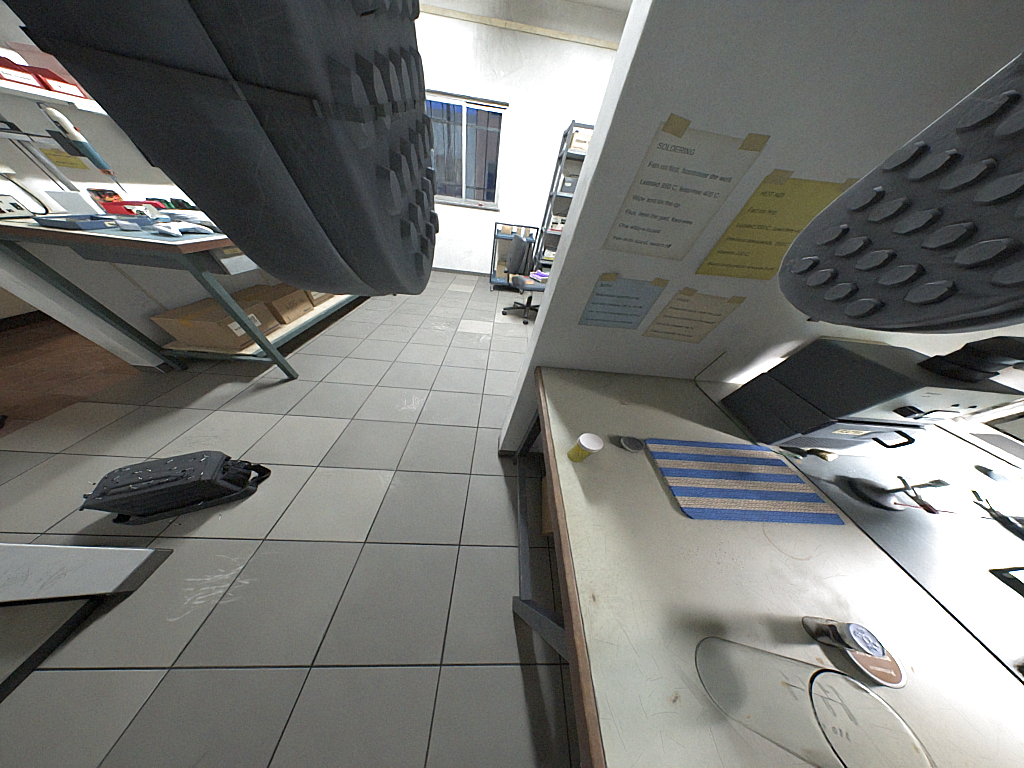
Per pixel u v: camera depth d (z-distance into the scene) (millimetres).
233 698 592
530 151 2698
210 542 827
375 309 2450
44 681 582
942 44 255
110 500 729
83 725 544
